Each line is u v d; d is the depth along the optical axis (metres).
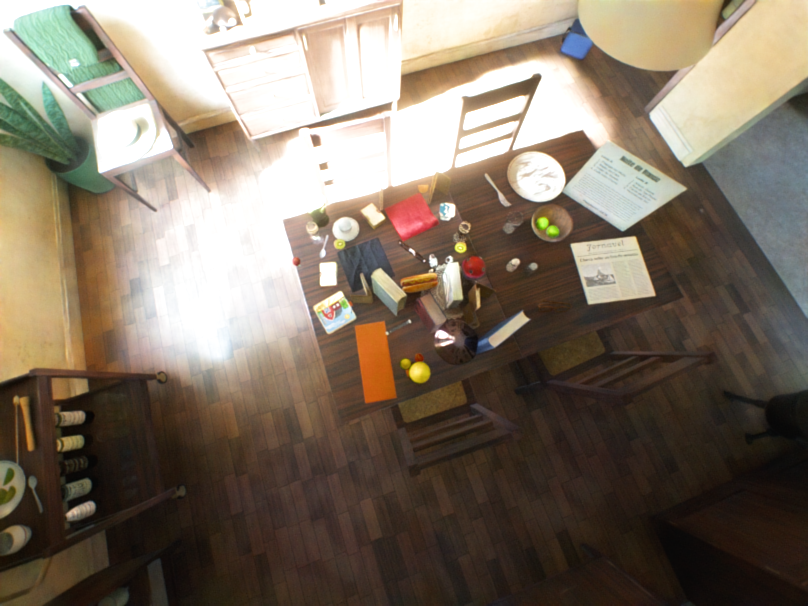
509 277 1.335
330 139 1.378
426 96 2.519
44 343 1.777
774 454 1.868
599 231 1.392
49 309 1.871
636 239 1.384
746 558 1.288
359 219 1.399
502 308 1.302
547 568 1.718
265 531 1.754
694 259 2.182
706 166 2.375
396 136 2.420
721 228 2.244
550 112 2.488
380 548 1.737
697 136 2.231
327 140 1.379
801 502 1.455
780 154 2.409
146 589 1.434
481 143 1.661
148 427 1.678
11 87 1.682
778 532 1.349
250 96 1.945
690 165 2.376
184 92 2.146
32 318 1.756
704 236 2.227
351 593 1.684
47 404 1.217
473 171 1.464
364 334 1.268
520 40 2.629
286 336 2.029
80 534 1.171
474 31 2.438
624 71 2.602
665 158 2.389
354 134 1.387
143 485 1.627
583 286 1.322
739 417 1.921
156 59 1.914
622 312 1.300
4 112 1.674
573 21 2.625
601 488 1.819
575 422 1.909
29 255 1.856
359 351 1.252
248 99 1.959
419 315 1.270
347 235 1.372
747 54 1.847
